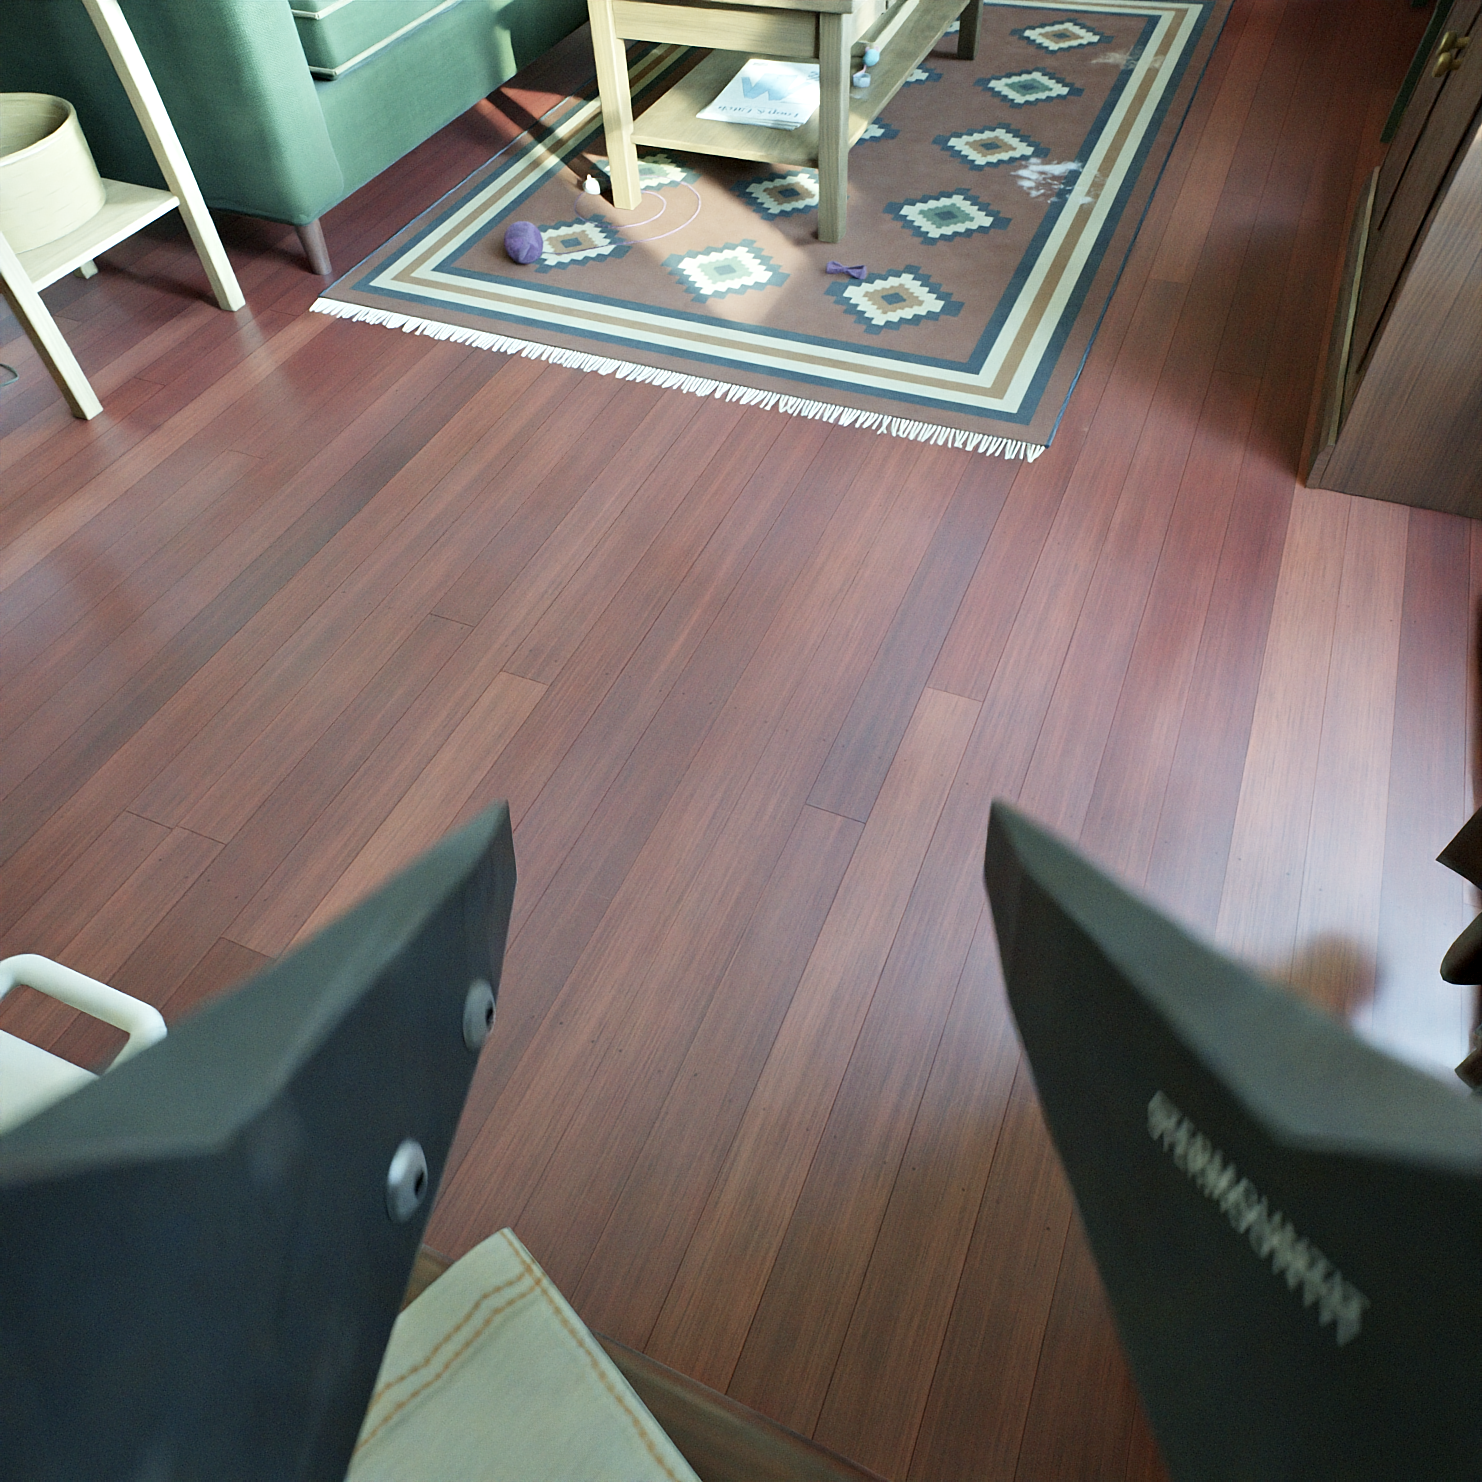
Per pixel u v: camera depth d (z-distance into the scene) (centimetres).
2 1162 6.2
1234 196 222.9
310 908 124.5
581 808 131.6
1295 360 184.7
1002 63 272.2
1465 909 117.4
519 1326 24.9
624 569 159.5
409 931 9.7
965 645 146.1
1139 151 237.0
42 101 193.1
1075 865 10.8
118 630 156.0
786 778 133.0
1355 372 157.2
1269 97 252.0
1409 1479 6.3
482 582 159.1
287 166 198.1
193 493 176.0
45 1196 5.6
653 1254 99.1
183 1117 7.3
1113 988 9.2
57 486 178.9
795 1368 92.8
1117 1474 87.3
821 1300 96.0
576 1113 107.7
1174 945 9.3
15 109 194.0
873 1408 90.7
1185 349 188.5
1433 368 145.4
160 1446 6.7
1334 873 121.0
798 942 118.5
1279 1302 7.2
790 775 133.3
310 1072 8.1
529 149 253.5
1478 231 133.3
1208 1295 8.1
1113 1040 9.3
